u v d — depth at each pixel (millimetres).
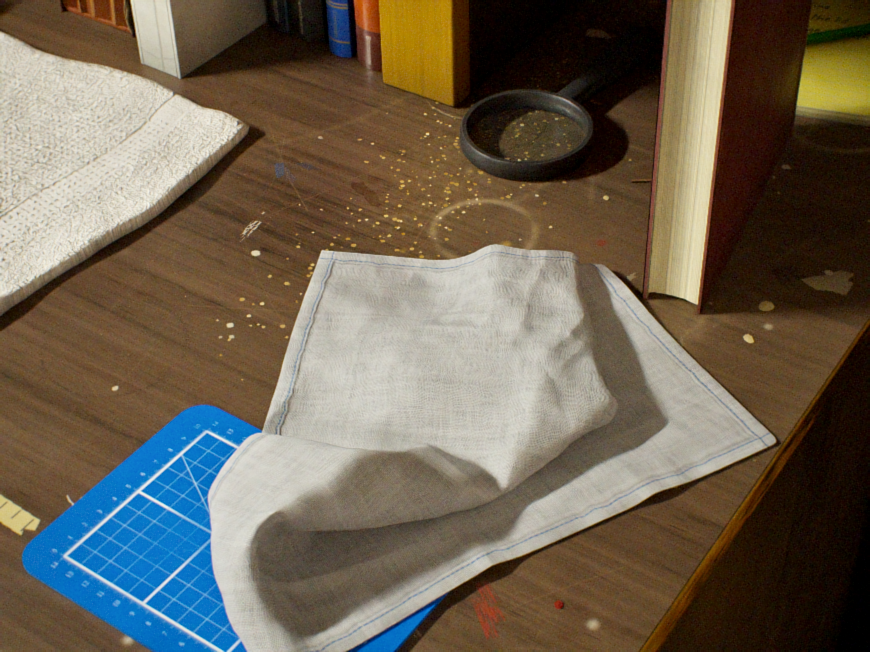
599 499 756
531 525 744
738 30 755
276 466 734
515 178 955
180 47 1043
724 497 757
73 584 721
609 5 1117
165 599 713
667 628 715
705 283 849
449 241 914
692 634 814
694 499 757
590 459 775
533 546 734
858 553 1185
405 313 859
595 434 789
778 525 900
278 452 742
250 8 1089
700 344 841
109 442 795
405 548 730
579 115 991
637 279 884
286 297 879
